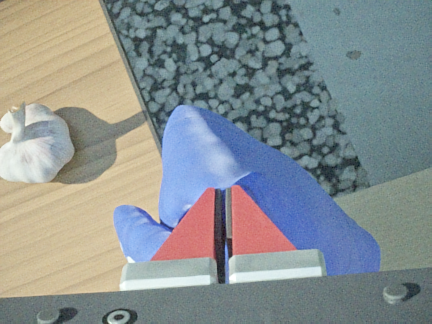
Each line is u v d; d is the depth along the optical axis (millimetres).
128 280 227
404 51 1346
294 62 1364
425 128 1327
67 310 212
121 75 624
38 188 620
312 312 203
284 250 240
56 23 635
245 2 1387
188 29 1392
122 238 403
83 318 209
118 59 625
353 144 1337
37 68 632
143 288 226
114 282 605
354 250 411
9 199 621
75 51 630
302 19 1372
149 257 355
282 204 305
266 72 1368
